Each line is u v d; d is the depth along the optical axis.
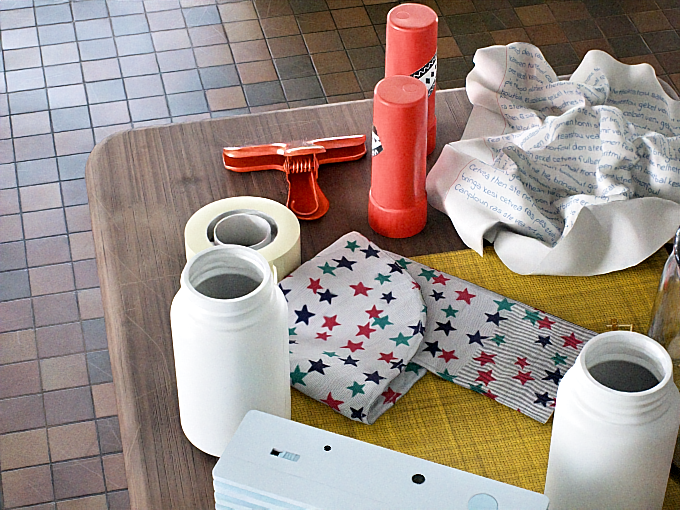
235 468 0.586
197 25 2.413
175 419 0.691
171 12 2.440
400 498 0.575
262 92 2.282
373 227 0.785
